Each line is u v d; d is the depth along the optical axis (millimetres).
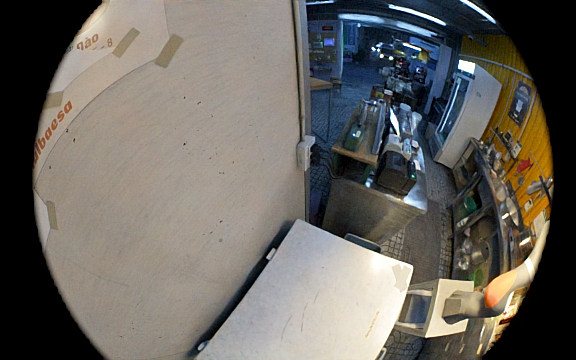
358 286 440
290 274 502
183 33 103
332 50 3594
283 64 311
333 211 995
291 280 486
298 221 649
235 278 481
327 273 492
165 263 202
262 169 416
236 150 305
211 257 332
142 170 142
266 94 313
